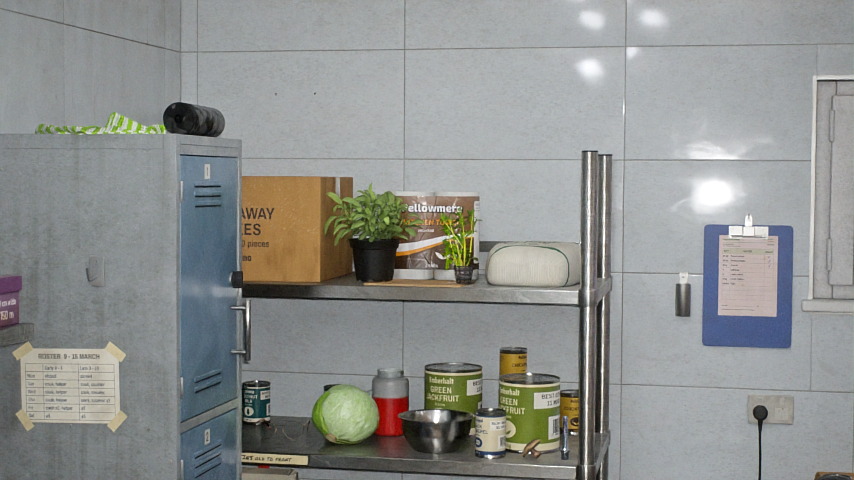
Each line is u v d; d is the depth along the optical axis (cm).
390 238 335.5
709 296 361.2
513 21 369.7
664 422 366.2
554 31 367.6
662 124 363.0
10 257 274.6
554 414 336.1
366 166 379.6
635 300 366.3
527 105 370.0
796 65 355.5
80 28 328.1
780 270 357.4
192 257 275.7
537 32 368.6
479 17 371.5
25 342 274.7
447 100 374.3
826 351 357.0
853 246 354.9
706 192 361.4
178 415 269.8
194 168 276.0
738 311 359.7
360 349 382.2
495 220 373.0
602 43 365.2
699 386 364.0
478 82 372.4
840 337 356.2
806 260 357.0
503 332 373.9
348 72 379.5
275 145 384.6
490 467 323.3
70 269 272.1
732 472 363.1
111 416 271.5
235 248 300.5
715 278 360.8
